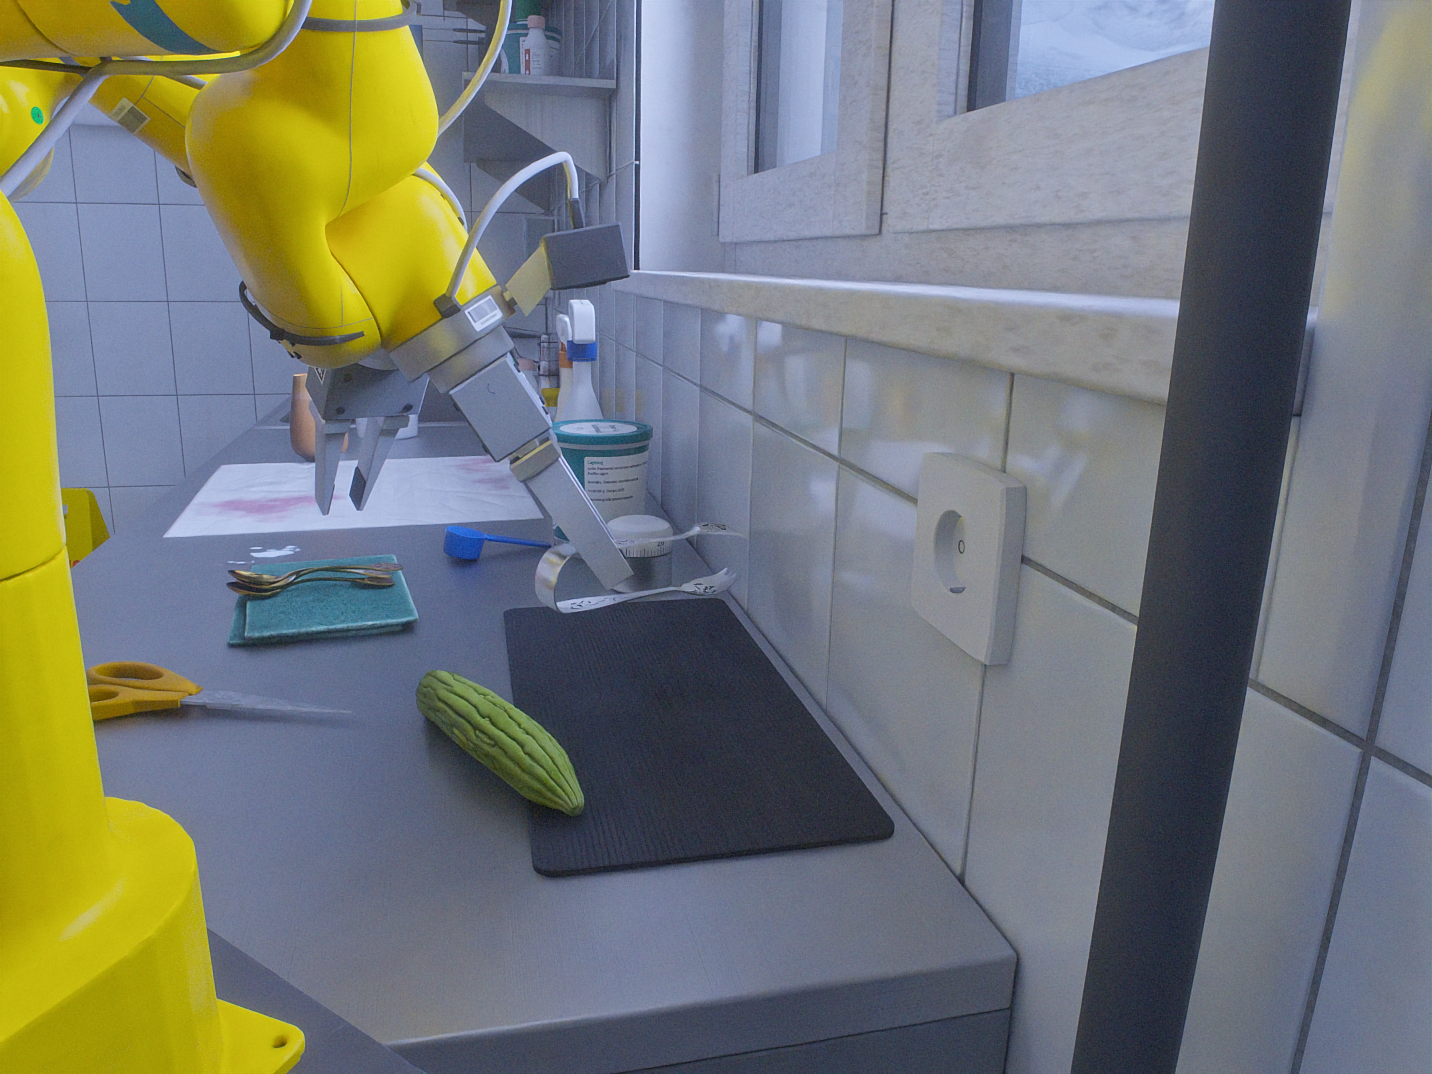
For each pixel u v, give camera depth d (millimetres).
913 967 429
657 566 906
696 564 1005
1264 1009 300
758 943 442
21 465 240
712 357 963
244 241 490
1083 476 386
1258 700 301
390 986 408
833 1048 427
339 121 470
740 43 1244
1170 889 258
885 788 587
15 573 240
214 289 2710
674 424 1153
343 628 782
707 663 746
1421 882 247
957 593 475
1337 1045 273
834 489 653
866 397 595
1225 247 223
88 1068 247
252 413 2813
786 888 482
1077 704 395
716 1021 409
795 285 622
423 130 509
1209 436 231
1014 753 443
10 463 236
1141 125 509
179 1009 278
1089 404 380
